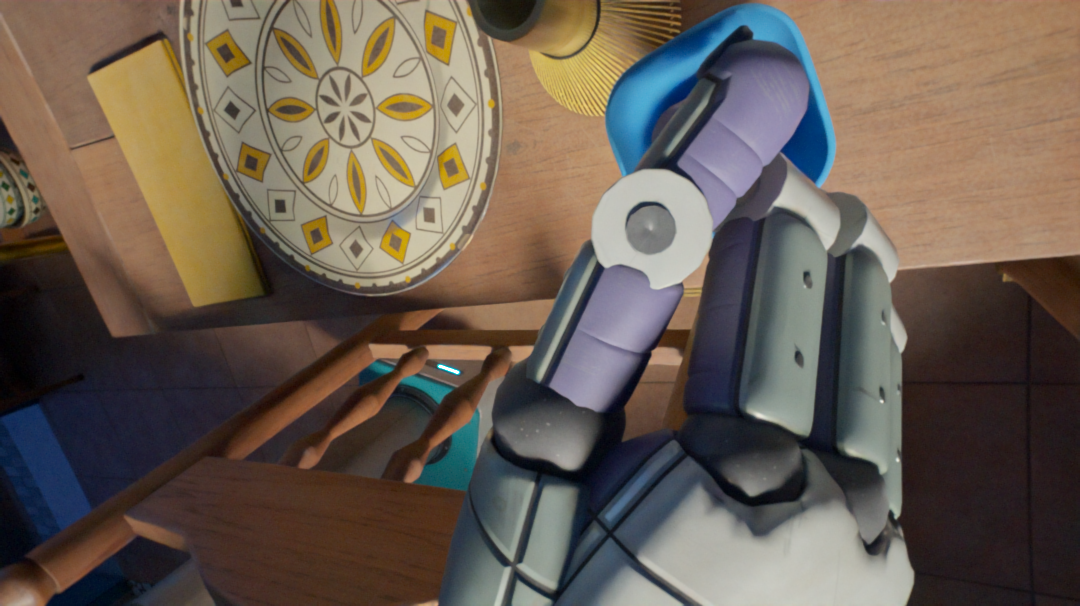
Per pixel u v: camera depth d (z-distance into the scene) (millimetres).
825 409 83
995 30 213
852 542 75
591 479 81
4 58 458
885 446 84
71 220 500
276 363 1641
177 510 366
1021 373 883
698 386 76
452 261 321
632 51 238
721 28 169
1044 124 216
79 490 2437
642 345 78
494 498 80
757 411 70
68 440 2326
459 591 82
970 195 231
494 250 333
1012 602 1005
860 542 76
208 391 1829
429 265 330
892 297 917
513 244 326
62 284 1952
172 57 383
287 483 367
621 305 74
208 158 396
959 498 981
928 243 242
